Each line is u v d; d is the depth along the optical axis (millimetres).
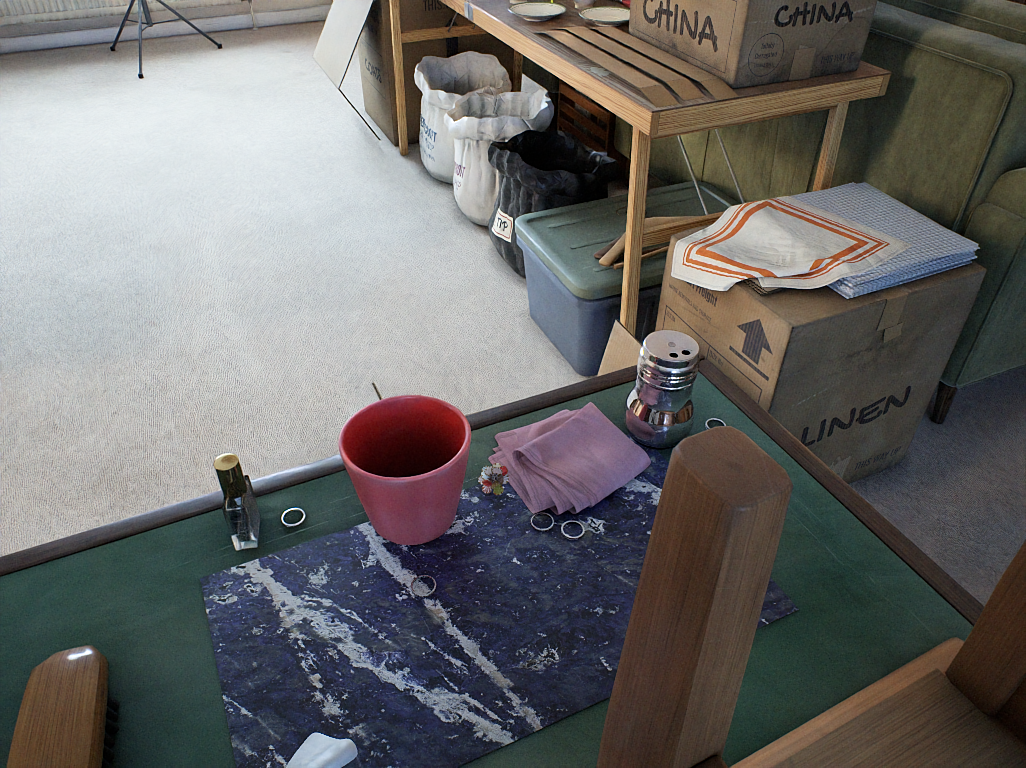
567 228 1993
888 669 579
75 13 4146
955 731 523
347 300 2248
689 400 740
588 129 2896
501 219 2276
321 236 2553
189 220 2642
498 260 2430
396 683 569
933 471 1705
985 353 1659
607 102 1498
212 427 1816
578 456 730
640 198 1543
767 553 218
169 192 2815
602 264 1812
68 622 611
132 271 2375
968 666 532
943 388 1774
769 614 615
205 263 2414
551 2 1978
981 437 1791
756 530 209
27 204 2737
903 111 1631
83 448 1760
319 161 3036
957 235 1428
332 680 570
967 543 1547
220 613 615
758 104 1454
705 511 210
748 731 542
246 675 573
